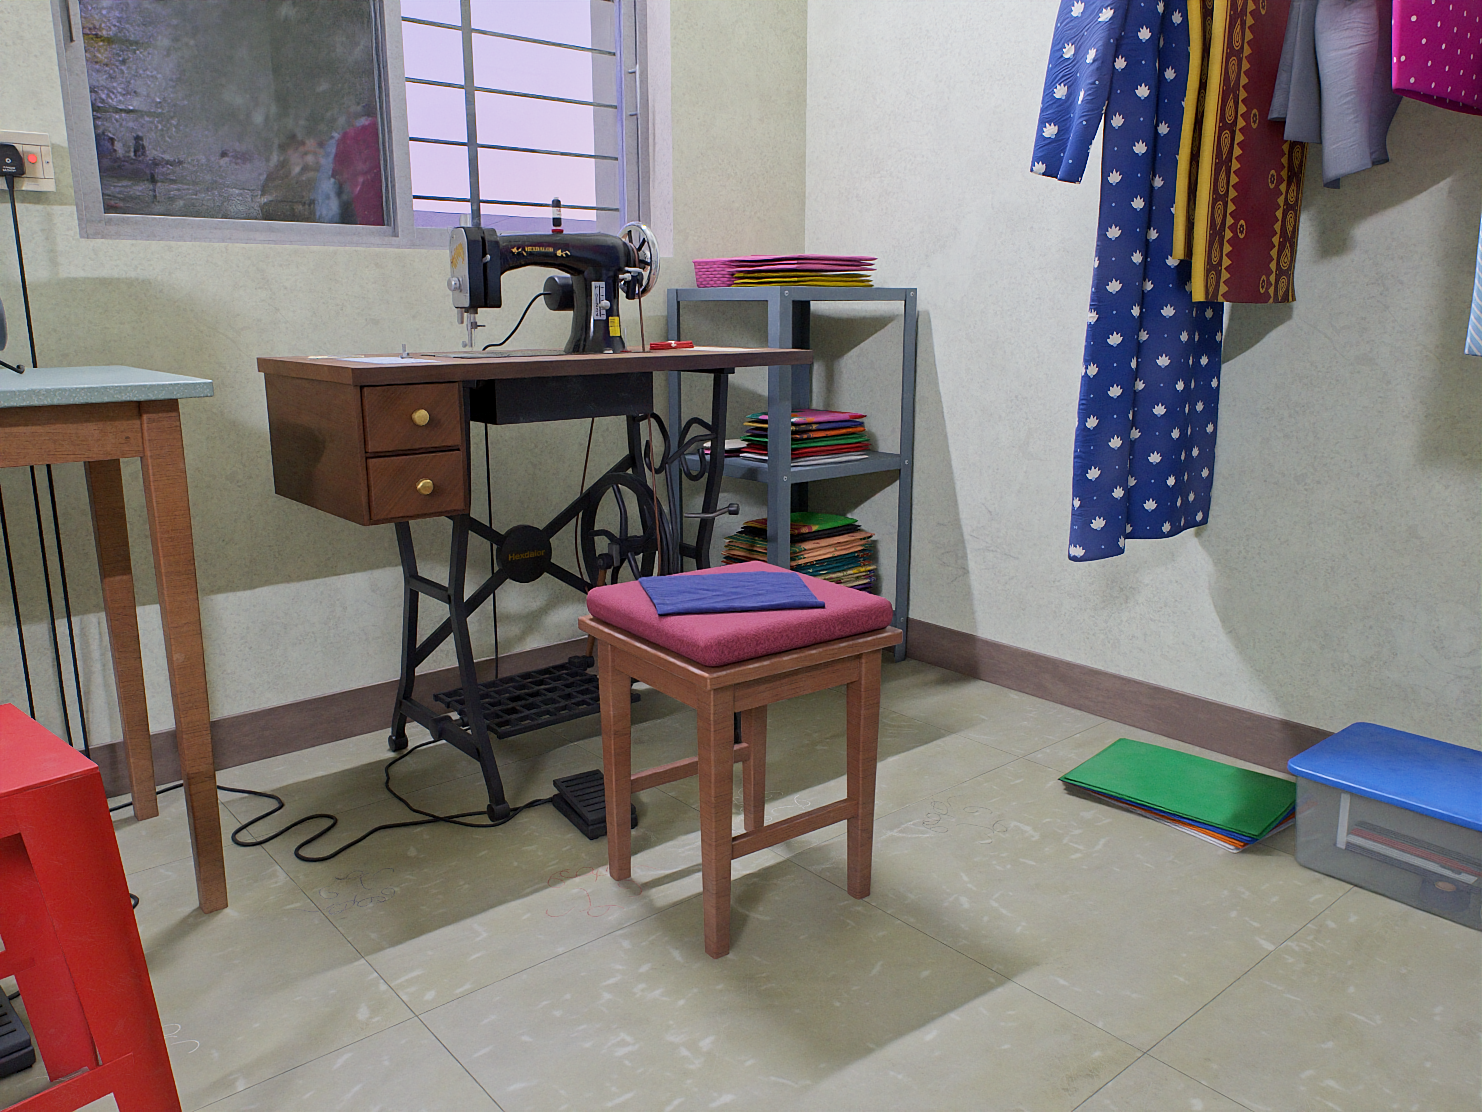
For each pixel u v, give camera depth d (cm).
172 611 148.3
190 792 154.1
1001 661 250.9
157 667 198.4
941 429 256.1
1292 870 169.8
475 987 141.2
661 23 247.2
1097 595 230.9
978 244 241.1
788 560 239.5
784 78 268.1
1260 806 184.3
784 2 264.3
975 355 245.8
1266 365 198.0
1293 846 177.4
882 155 257.9
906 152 252.4
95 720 193.3
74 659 184.3
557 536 247.9
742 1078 124.4
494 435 233.8
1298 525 197.7
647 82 253.5
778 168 271.4
